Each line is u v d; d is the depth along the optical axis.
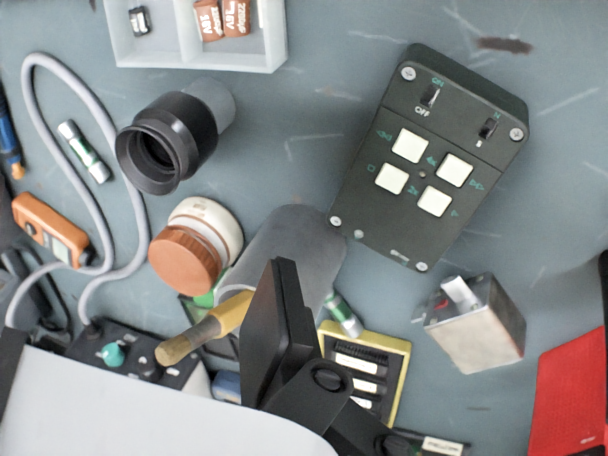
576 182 0.205
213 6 0.206
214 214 0.298
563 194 0.212
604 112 0.177
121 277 0.410
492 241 0.247
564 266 0.237
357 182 0.226
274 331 0.111
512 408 0.335
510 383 0.316
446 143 0.195
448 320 0.256
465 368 0.277
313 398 0.093
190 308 0.398
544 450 0.225
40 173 0.374
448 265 0.270
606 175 0.195
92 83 0.283
